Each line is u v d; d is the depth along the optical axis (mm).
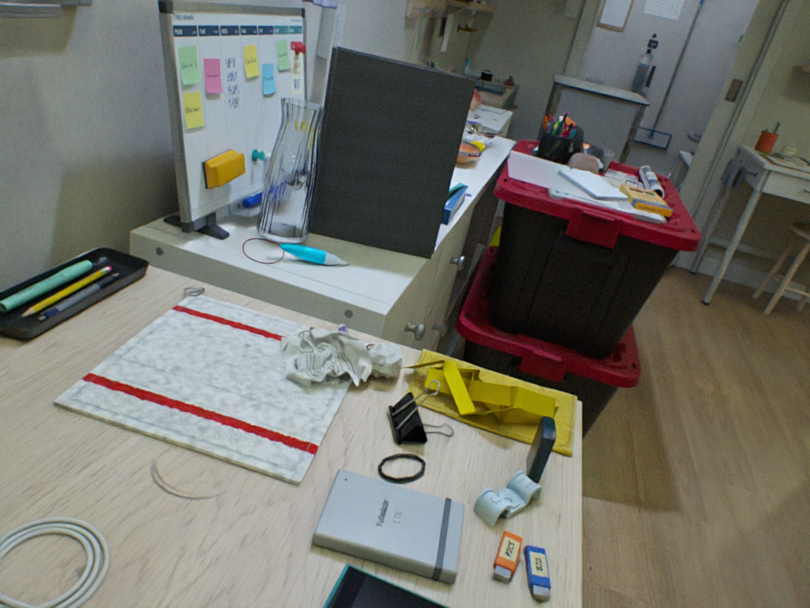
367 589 458
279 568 472
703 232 3654
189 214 904
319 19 1443
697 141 4746
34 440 533
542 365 1623
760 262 3642
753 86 3298
